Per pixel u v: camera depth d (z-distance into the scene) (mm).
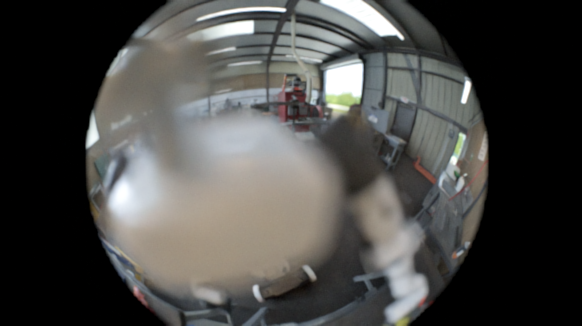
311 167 79
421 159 2444
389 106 3549
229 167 74
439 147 1495
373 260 129
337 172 134
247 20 1695
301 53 5429
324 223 80
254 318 230
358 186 124
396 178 2039
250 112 198
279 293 537
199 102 6604
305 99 2357
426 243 331
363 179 123
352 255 916
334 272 783
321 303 487
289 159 85
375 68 3325
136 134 2487
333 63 5480
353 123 138
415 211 1140
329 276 753
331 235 1198
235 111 218
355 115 141
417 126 2384
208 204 50
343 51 4225
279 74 7248
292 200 67
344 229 1245
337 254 968
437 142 1562
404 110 2771
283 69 7217
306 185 71
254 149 93
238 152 89
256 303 492
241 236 52
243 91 7346
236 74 6537
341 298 490
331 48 4203
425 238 374
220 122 153
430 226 265
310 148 134
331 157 126
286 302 529
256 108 745
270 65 6800
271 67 6933
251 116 174
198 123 64
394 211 132
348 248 1007
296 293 620
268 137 112
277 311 430
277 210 62
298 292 629
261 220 58
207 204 50
